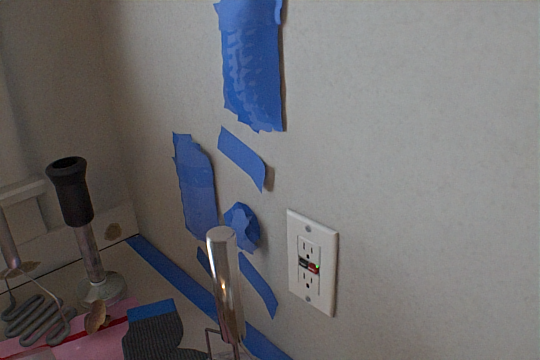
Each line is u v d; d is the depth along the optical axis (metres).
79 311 0.651
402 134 0.327
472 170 0.291
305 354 0.542
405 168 0.335
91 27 0.691
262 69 0.405
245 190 0.518
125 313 0.648
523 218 0.271
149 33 0.574
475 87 0.269
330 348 0.494
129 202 0.833
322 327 0.492
